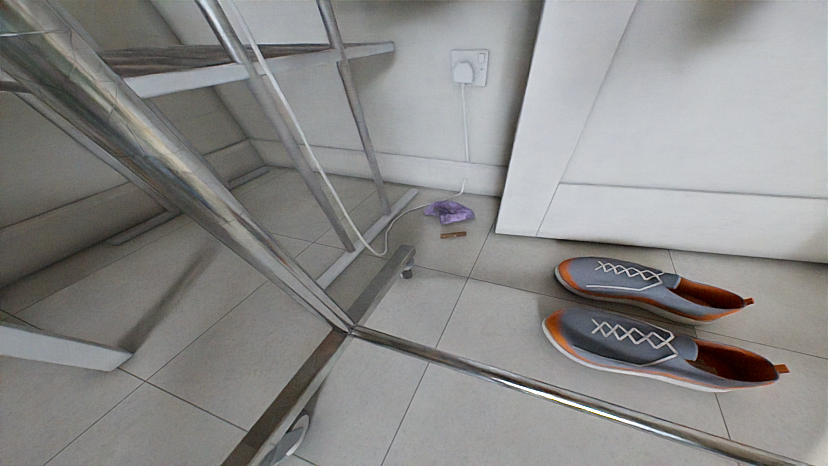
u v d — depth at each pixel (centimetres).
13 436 41.1
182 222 85.1
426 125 79.3
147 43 76.3
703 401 42.2
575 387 44.3
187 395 45.0
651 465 36.4
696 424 39.8
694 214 57.8
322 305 32.1
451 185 94.2
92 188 75.1
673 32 35.0
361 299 45.4
